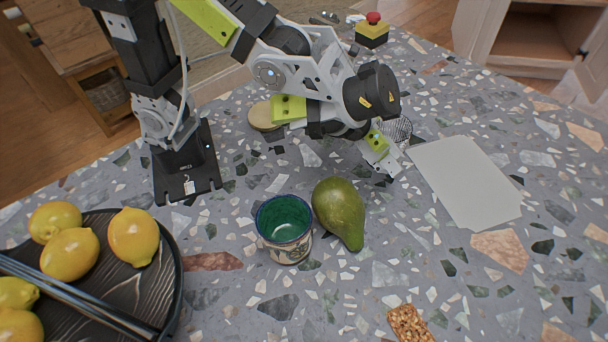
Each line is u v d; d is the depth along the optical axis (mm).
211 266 543
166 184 641
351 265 535
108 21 424
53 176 1640
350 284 516
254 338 472
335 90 390
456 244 551
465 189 618
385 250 549
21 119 1928
